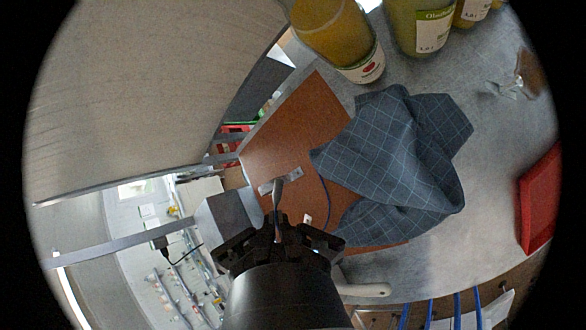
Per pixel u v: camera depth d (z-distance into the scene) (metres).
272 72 0.641
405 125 0.168
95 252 0.252
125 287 0.973
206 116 0.427
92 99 0.128
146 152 0.386
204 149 0.594
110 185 0.349
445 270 0.156
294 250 0.115
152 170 0.490
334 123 0.266
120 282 0.933
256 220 0.523
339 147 0.245
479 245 0.115
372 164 0.220
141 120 0.277
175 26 0.153
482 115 0.106
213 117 0.450
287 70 0.670
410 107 0.168
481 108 0.105
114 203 1.455
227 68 0.310
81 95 0.098
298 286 0.064
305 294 0.059
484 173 0.115
